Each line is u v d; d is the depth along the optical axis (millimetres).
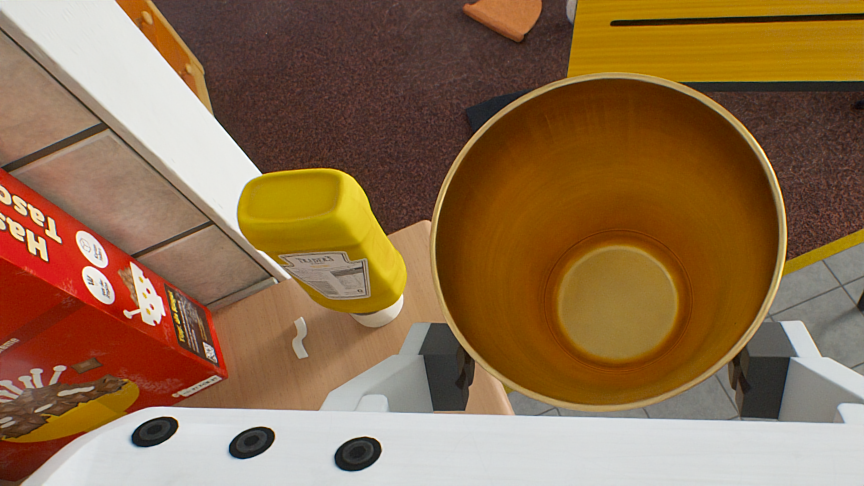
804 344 136
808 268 1344
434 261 144
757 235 144
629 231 230
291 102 1815
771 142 1479
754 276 145
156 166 363
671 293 231
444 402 155
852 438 99
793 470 94
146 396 443
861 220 1365
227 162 481
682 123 147
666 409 1283
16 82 294
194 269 456
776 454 97
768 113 1512
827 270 1335
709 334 190
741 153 135
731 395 1271
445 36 1806
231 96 1870
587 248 239
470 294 165
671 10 740
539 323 229
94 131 332
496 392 428
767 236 135
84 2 349
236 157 511
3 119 308
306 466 106
